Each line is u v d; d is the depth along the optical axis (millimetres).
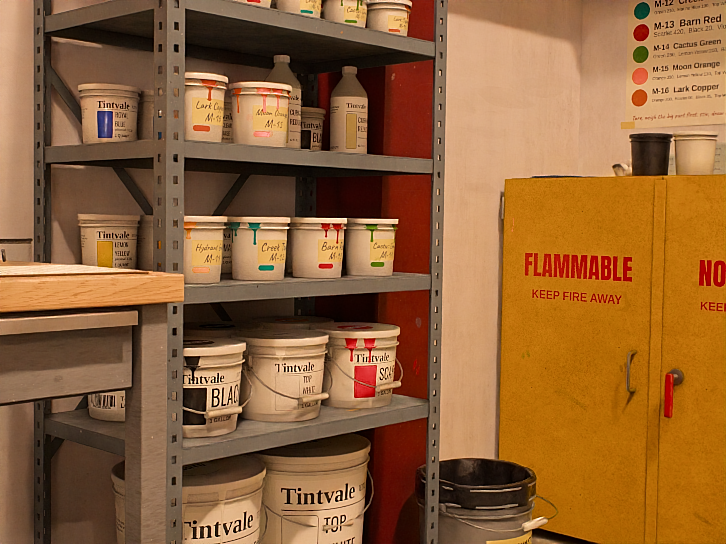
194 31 2208
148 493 1521
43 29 2083
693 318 2859
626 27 3499
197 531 1996
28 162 2139
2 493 2130
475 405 3273
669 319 2908
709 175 2819
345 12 2171
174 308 2421
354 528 2326
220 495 2008
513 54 3336
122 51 2289
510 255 3276
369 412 2234
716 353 2816
